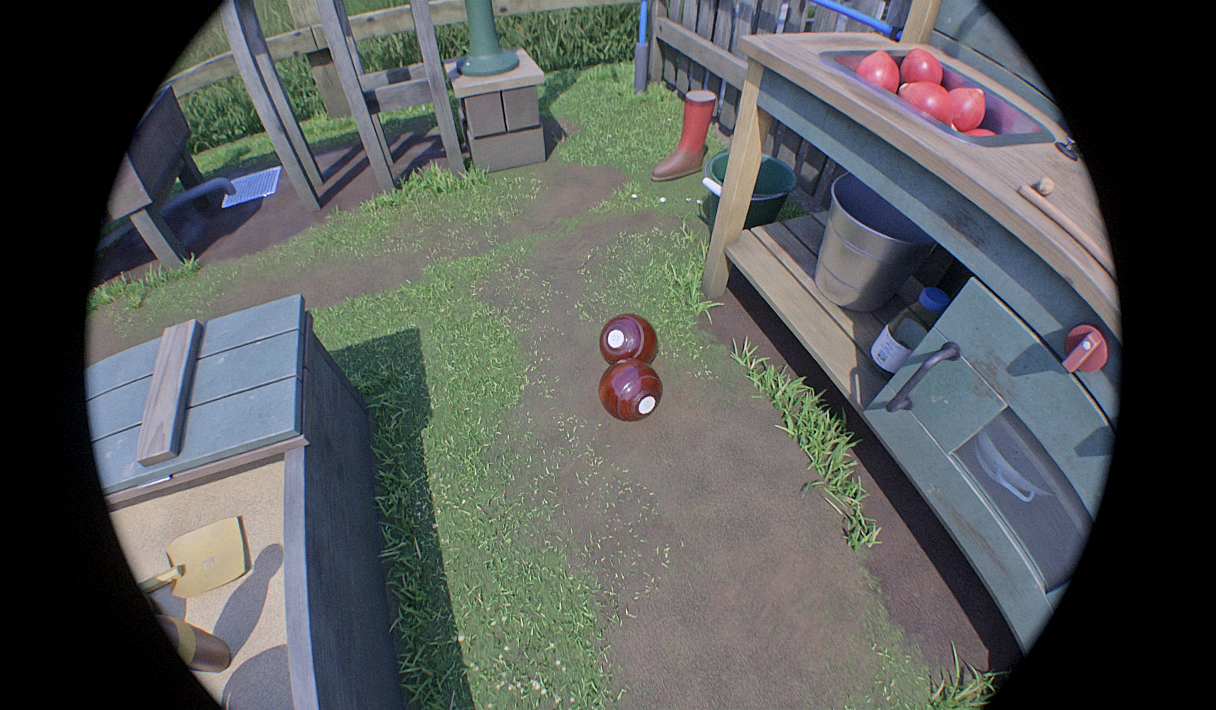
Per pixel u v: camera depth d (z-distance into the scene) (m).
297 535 0.511
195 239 1.318
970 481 0.551
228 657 0.478
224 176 1.569
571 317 1.087
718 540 0.763
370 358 1.009
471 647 0.658
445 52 2.202
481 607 0.695
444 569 0.732
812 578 0.720
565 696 0.619
